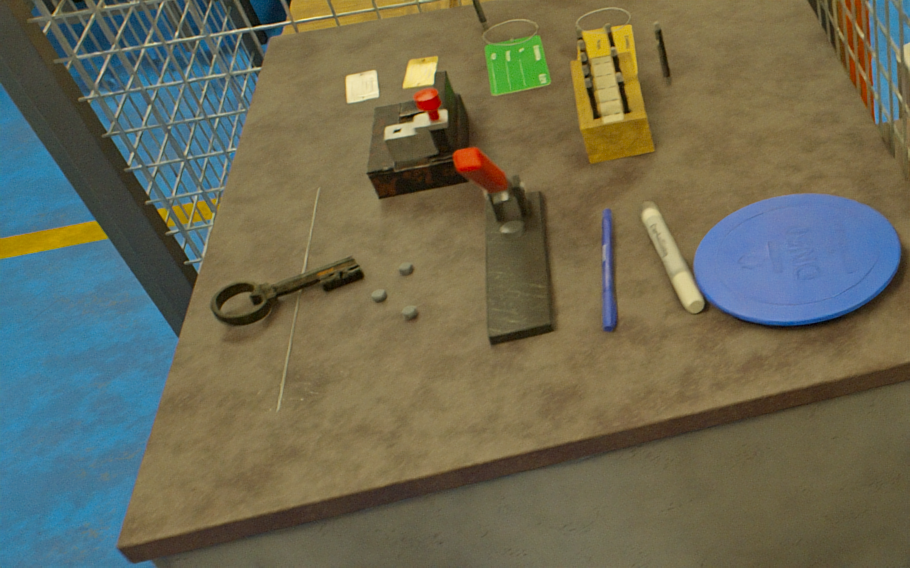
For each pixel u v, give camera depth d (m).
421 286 0.839
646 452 0.742
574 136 0.994
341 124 1.032
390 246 0.881
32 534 1.931
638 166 0.951
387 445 0.715
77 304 2.423
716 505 0.801
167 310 1.527
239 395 0.758
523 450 0.706
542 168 0.956
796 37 1.117
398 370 0.769
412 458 0.705
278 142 1.013
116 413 2.153
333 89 1.085
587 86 0.921
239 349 0.795
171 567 0.700
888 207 0.886
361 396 0.751
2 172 2.863
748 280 0.800
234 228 0.911
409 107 0.990
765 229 0.846
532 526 0.760
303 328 0.809
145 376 2.231
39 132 1.318
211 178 2.788
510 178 0.947
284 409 0.745
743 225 0.851
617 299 0.815
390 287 0.840
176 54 3.331
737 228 0.849
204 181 2.779
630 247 0.863
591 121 0.941
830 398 0.752
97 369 2.255
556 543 0.779
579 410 0.730
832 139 0.967
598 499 0.760
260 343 0.799
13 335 2.353
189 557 0.690
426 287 0.838
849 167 0.932
